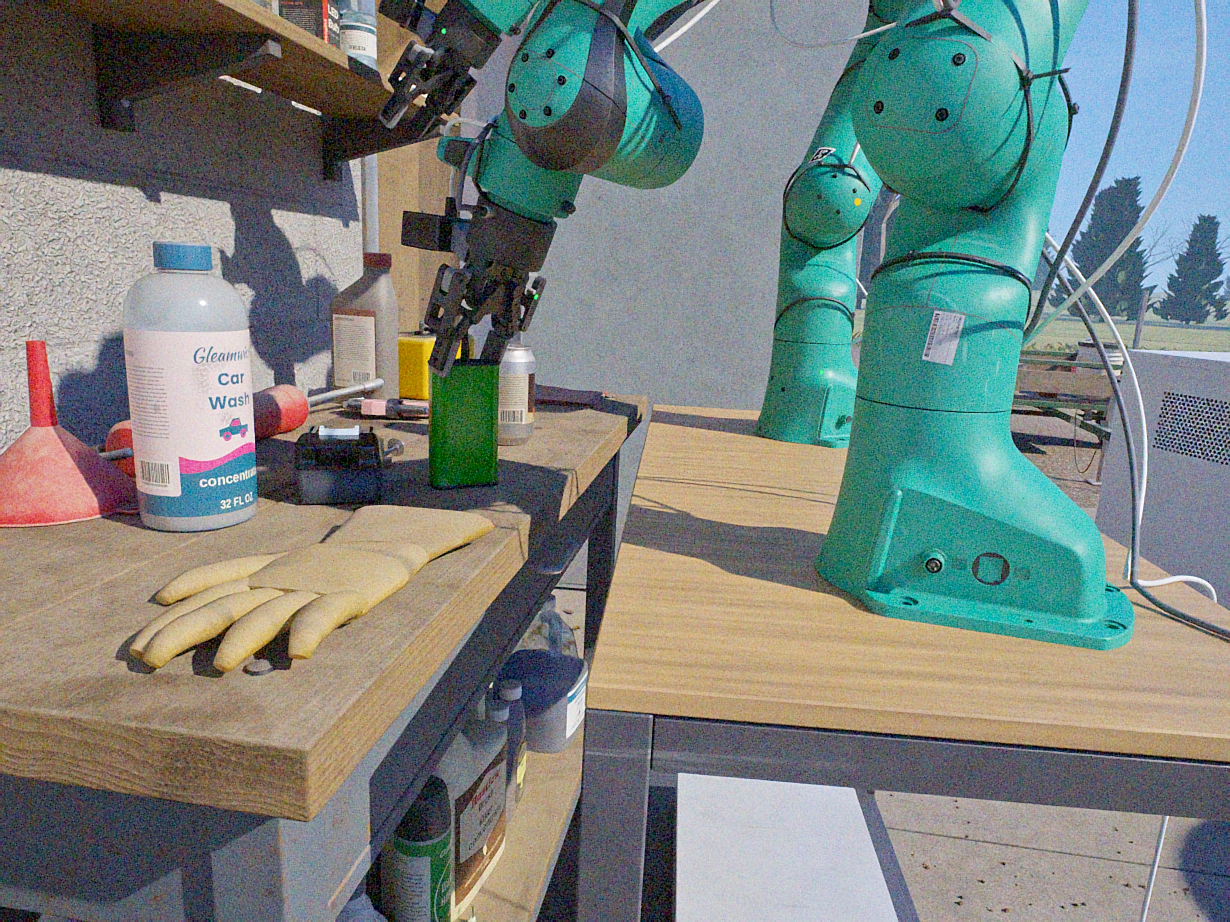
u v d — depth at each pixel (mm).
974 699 459
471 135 2585
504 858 1185
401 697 478
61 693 409
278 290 1316
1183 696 475
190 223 1101
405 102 1009
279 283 1317
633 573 626
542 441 1069
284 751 376
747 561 666
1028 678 488
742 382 2613
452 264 2734
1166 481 2194
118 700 405
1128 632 545
